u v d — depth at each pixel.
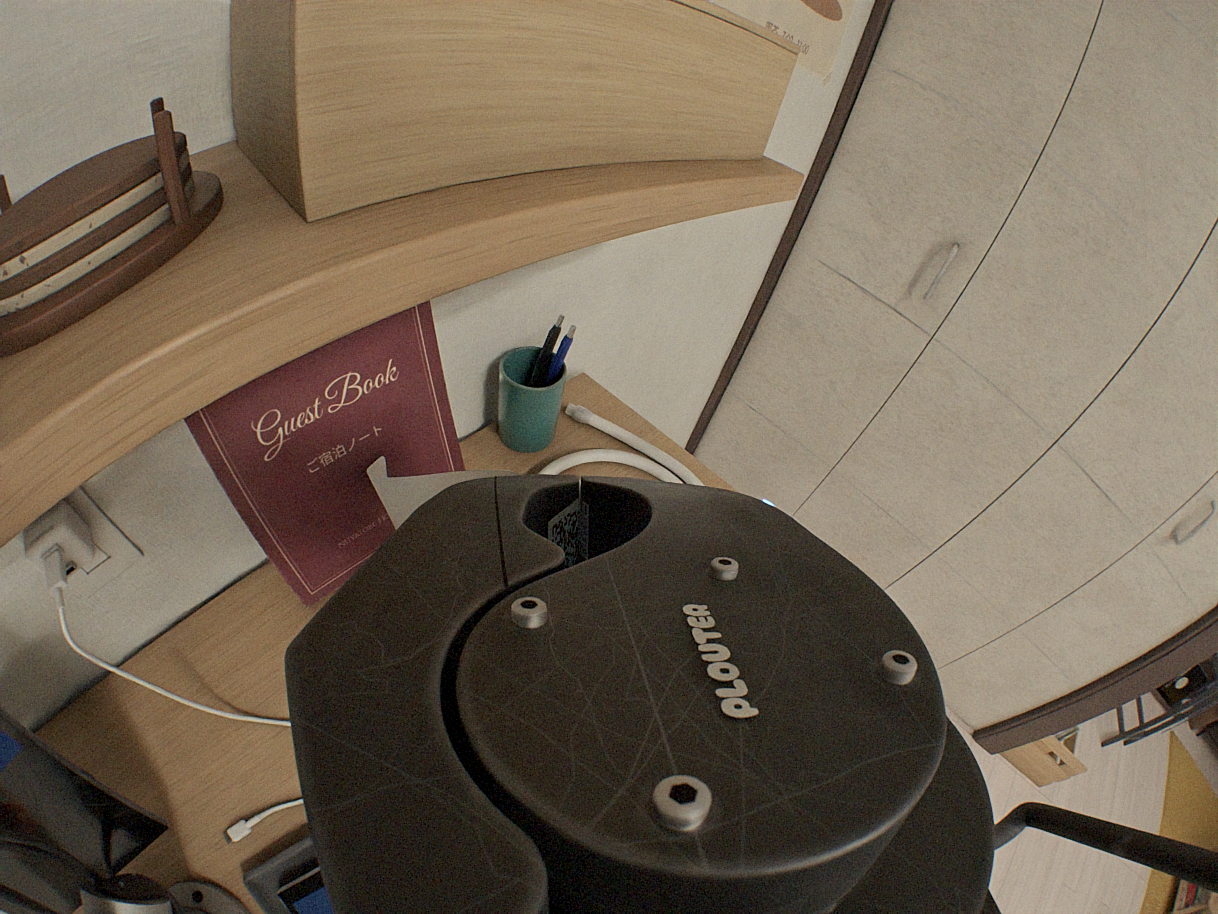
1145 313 0.438
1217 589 0.397
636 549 0.060
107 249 0.069
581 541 0.113
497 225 0.120
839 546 1.197
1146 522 0.544
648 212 0.169
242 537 0.332
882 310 0.837
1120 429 0.550
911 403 0.883
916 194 0.672
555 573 0.052
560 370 0.468
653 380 0.855
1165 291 0.389
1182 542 0.457
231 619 0.313
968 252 0.656
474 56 0.101
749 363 1.131
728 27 0.152
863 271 0.825
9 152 0.058
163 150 0.069
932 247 0.702
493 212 0.121
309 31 0.066
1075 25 0.277
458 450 0.405
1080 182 0.436
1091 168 0.408
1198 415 0.398
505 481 0.095
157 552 0.258
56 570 0.141
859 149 0.698
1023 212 0.544
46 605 0.171
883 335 0.861
